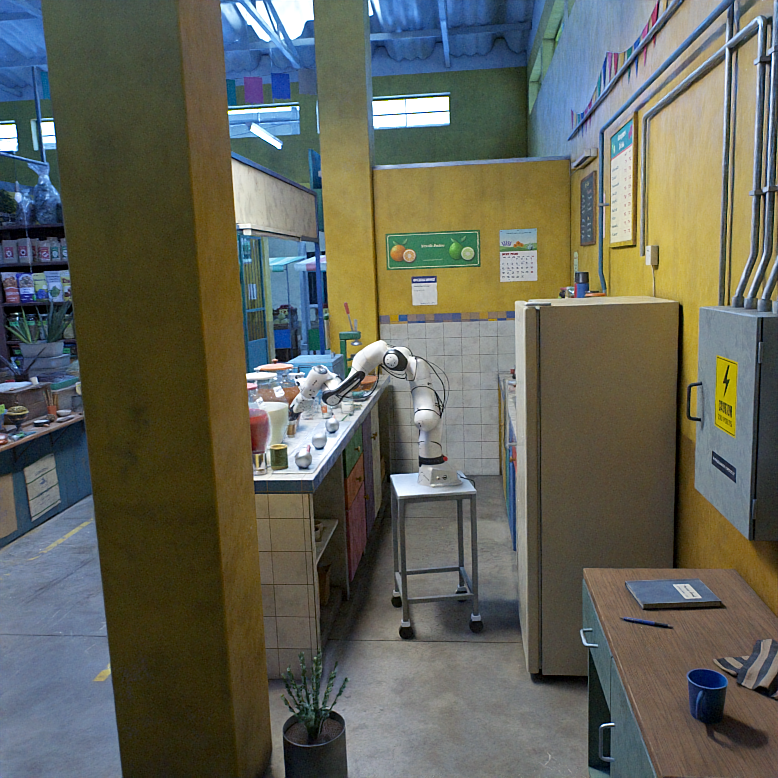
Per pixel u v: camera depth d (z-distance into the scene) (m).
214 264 2.300
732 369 1.960
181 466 2.269
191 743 2.420
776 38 1.928
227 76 10.447
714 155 2.506
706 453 2.195
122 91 2.105
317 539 3.729
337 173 6.056
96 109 2.121
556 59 6.768
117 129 2.124
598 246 4.389
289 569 3.250
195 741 2.417
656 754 1.510
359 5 5.831
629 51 3.739
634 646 1.936
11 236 7.872
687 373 2.874
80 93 2.118
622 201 3.932
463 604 4.014
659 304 2.927
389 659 3.478
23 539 5.307
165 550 2.319
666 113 3.095
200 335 2.196
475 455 6.452
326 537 3.764
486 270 6.194
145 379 2.236
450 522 5.312
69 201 2.172
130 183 2.145
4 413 5.213
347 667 3.422
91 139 2.136
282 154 10.541
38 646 3.734
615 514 3.080
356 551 4.315
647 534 3.080
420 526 5.254
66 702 3.227
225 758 2.416
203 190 2.218
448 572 4.443
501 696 3.144
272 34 8.449
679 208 2.935
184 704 2.399
